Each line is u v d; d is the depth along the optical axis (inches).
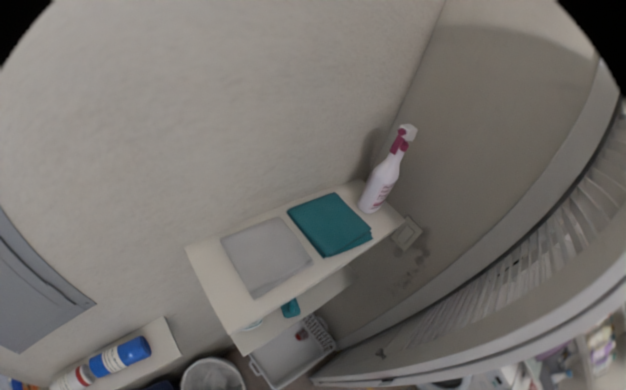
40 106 2.25
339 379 33.37
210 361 37.77
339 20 7.76
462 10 6.66
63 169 5.17
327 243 17.91
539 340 6.18
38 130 2.85
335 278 33.32
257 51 7.67
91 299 11.30
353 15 7.66
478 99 11.70
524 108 8.50
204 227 15.57
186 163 10.59
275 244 17.01
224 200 14.91
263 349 55.10
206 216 14.87
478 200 16.39
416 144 19.36
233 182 14.17
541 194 10.16
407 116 18.47
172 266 16.14
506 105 9.81
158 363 17.34
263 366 52.39
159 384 32.13
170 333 19.56
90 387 12.50
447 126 15.64
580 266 4.48
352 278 33.91
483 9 4.98
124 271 12.52
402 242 26.05
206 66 6.94
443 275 22.56
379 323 36.80
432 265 24.14
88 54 2.63
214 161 11.82
